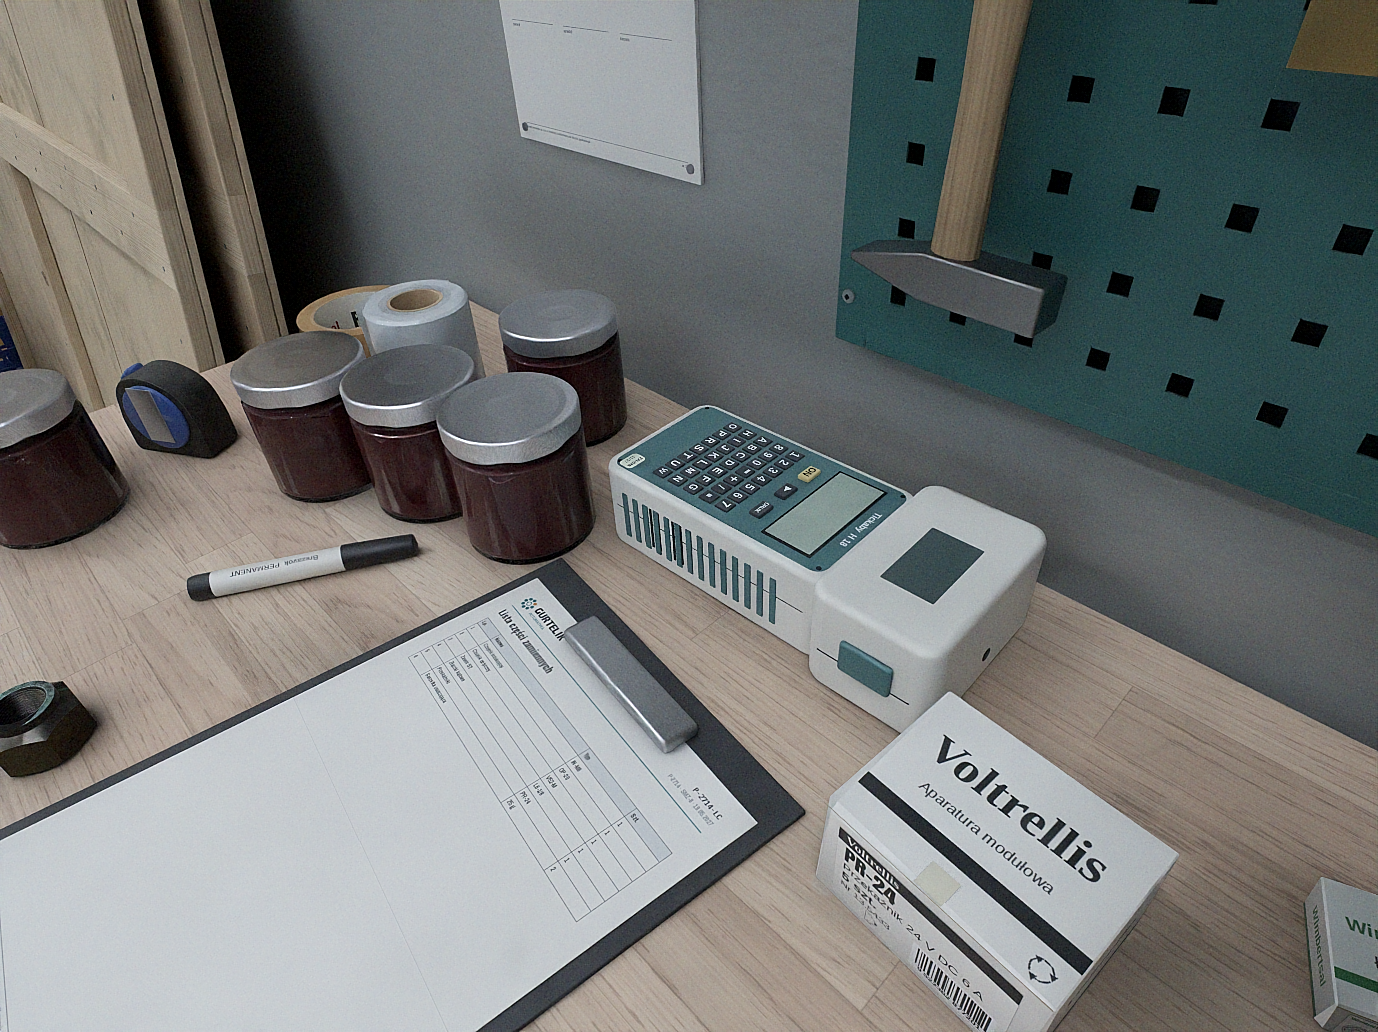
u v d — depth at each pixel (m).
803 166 0.499
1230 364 0.357
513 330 0.577
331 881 0.361
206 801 0.395
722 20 0.492
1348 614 0.395
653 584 0.505
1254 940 0.329
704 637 0.469
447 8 0.679
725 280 0.594
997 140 0.343
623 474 0.496
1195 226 0.342
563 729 0.419
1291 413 0.349
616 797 0.387
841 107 0.462
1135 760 0.395
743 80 0.501
